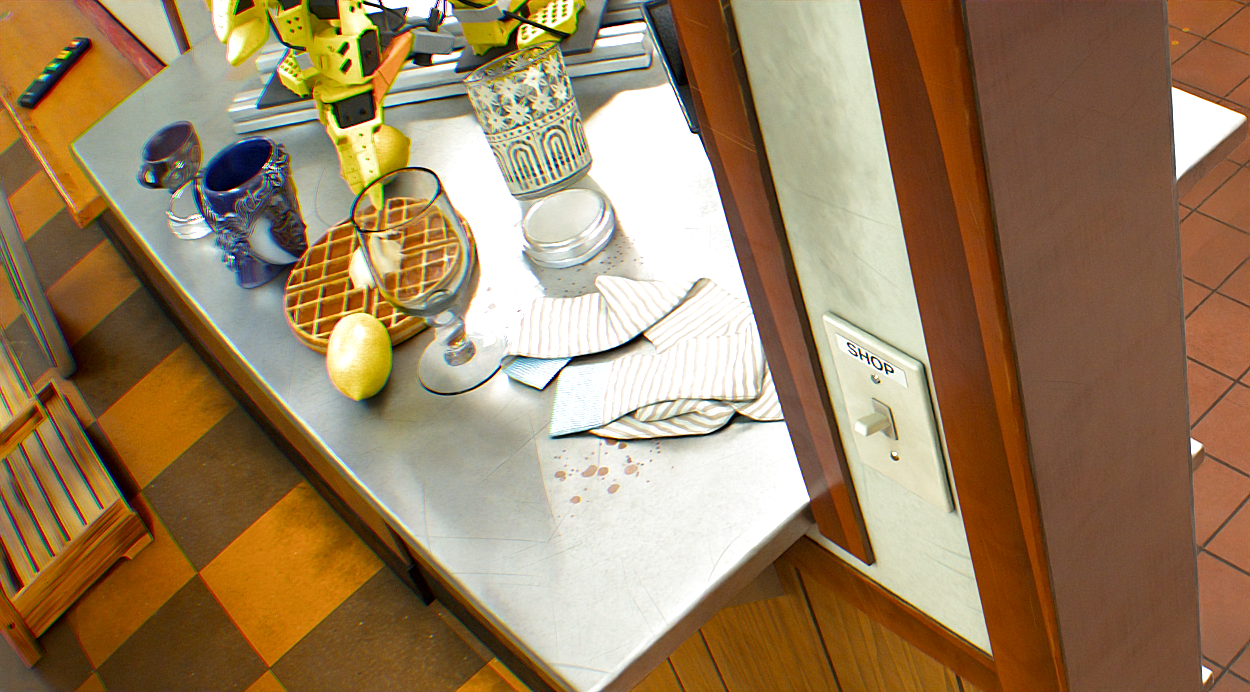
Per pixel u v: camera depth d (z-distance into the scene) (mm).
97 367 2765
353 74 1105
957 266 723
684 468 1034
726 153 801
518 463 1044
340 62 1103
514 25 1352
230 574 2354
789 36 712
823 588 1098
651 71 1383
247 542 2407
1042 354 764
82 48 1835
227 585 2336
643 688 1672
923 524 925
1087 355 799
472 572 974
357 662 2222
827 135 740
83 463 2422
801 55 714
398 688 2187
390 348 1097
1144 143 764
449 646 2244
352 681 2195
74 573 2254
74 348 2816
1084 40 692
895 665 1099
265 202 1151
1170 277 836
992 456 808
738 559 976
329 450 1061
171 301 2735
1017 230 708
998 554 871
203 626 2269
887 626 1054
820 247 808
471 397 1093
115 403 2681
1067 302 764
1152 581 965
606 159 1291
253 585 2336
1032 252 724
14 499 2355
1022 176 695
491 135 1201
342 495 2338
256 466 2540
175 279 1225
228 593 2323
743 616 1260
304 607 2303
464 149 1321
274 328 1164
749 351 1081
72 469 2411
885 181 731
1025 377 760
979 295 726
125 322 2865
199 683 2180
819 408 907
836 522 993
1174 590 997
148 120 1429
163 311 2879
